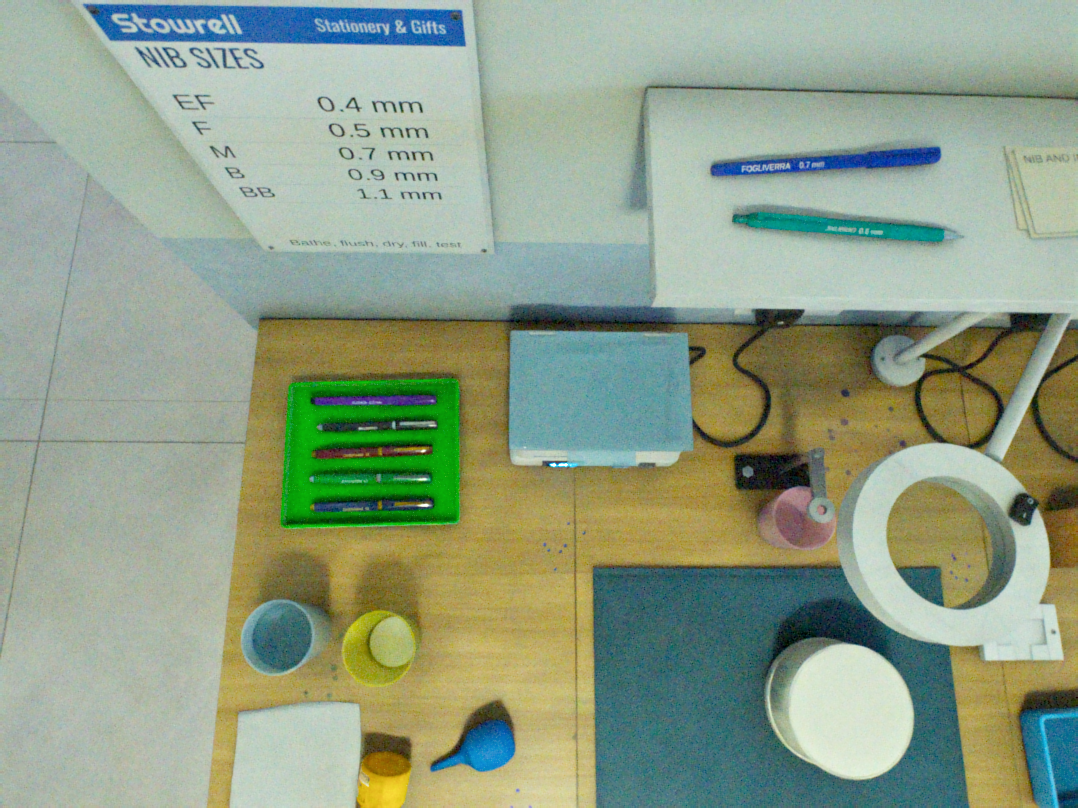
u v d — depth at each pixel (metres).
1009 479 0.478
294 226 0.616
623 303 0.805
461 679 0.751
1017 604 0.457
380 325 0.848
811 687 0.689
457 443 0.798
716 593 0.777
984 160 0.442
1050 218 0.430
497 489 0.803
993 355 0.859
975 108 0.451
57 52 0.423
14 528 1.554
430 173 0.536
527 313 0.835
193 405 1.634
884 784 0.733
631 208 0.601
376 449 0.794
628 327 0.856
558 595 0.775
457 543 0.786
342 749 0.729
